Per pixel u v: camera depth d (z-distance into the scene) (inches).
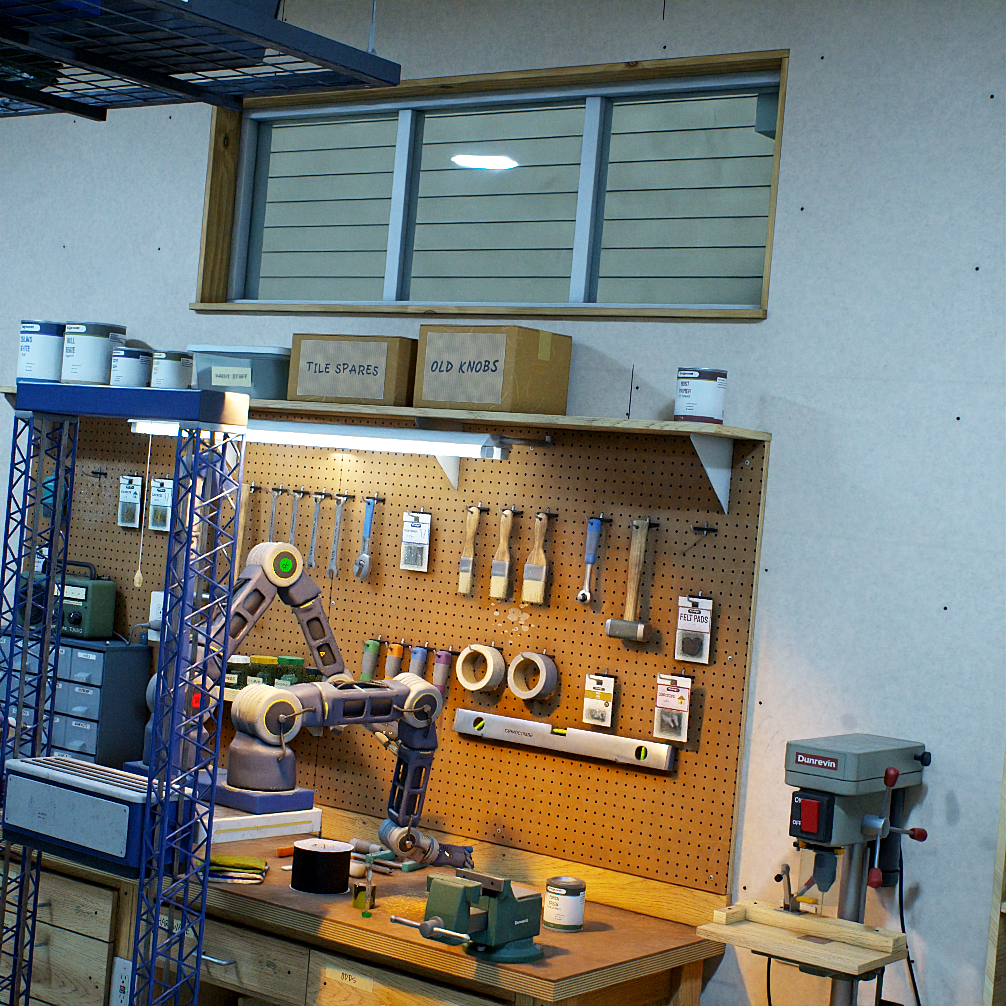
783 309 162.70
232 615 161.10
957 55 154.31
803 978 158.36
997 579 150.01
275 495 195.70
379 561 186.83
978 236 152.43
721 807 162.46
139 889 139.04
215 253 206.86
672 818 165.32
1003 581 149.71
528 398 169.94
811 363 160.83
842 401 158.91
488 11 183.70
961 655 151.49
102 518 211.35
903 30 157.29
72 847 143.99
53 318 219.94
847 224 159.47
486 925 145.37
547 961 146.94
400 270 195.50
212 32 130.59
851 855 148.92
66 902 175.82
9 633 209.60
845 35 160.48
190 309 205.11
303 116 204.28
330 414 190.24
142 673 204.62
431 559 182.91
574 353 175.56
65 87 220.75
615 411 172.51
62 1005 175.43
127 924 171.87
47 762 150.42
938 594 152.92
